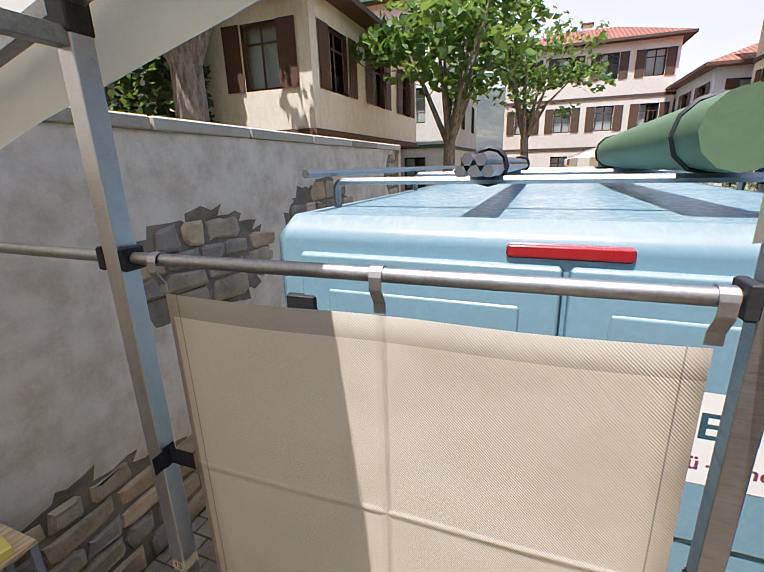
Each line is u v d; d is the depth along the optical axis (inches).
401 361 24.82
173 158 81.78
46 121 60.18
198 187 88.04
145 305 31.54
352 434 27.70
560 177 45.52
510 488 24.66
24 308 59.92
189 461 34.05
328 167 140.40
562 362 21.30
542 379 21.95
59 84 30.74
